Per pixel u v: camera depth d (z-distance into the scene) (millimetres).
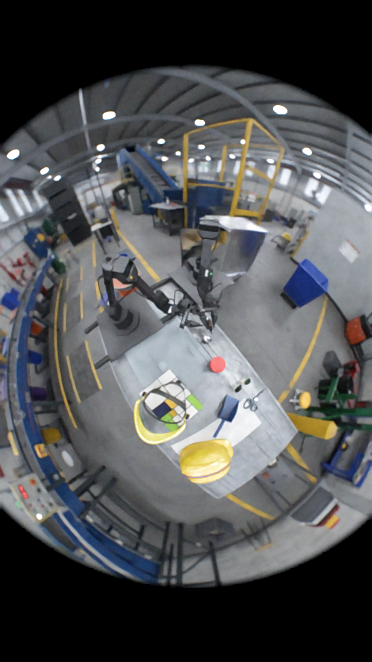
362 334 1082
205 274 494
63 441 637
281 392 1265
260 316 1796
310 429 418
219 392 537
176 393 527
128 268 361
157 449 941
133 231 3310
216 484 277
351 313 1642
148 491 555
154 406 492
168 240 2813
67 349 1403
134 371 566
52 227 3513
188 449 376
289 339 1628
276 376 1373
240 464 339
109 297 418
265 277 2265
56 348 1233
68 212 1983
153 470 773
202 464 277
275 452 347
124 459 800
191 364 597
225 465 272
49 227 3264
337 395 759
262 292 2043
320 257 1950
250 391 535
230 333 1648
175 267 2235
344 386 701
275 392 1272
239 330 1673
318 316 1900
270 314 1825
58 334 1504
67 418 900
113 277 305
